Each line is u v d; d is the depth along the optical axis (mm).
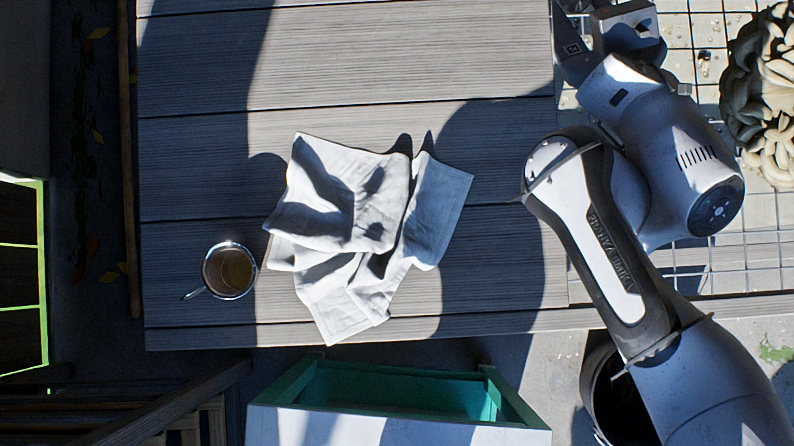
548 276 1066
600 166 754
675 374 674
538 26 1085
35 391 1725
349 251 1018
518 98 1080
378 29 1084
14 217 1764
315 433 1086
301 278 1053
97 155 1927
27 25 1803
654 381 685
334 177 1070
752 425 632
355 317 1060
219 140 1074
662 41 926
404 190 1050
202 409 1534
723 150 773
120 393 1375
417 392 1680
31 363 1805
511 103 1079
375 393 1680
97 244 1912
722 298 1066
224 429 1541
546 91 1080
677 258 1693
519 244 1068
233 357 1900
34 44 1838
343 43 1083
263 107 1077
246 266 1064
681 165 771
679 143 781
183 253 1066
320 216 1053
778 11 1020
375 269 1029
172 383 1540
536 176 782
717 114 1935
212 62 1081
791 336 1908
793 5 1018
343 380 1681
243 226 1068
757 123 1009
